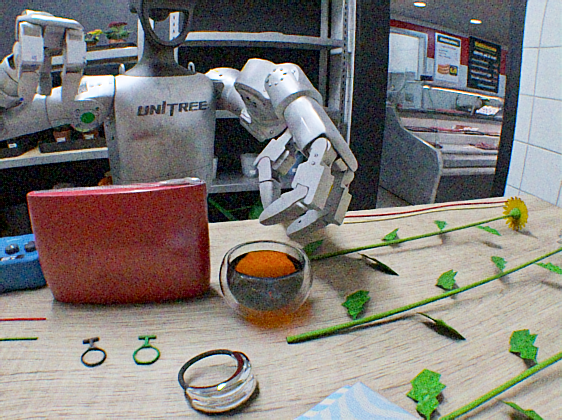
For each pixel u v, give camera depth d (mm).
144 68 559
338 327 292
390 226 523
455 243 466
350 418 191
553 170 788
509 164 954
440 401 213
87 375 225
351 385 236
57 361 233
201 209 316
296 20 2075
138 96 534
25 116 464
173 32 1595
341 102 1971
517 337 263
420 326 299
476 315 308
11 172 1875
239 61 2079
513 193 950
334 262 417
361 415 191
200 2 1880
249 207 2222
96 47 1422
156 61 571
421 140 3012
